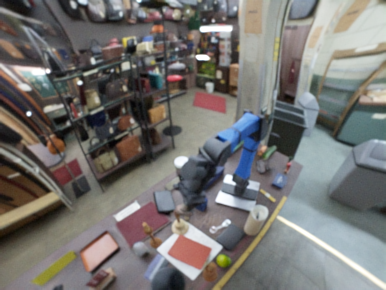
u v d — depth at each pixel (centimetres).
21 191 143.8
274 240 147.7
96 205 186.0
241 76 120.8
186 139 298.0
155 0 175.1
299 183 206.9
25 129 202.5
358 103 231.7
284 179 95.2
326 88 296.1
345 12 242.8
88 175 228.6
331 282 117.1
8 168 131.8
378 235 146.2
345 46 252.9
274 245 143.1
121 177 227.7
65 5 220.4
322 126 334.2
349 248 135.2
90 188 205.6
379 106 223.2
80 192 198.2
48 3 220.7
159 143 266.5
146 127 219.7
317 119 342.8
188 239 69.6
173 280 36.5
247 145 71.9
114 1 254.9
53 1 222.3
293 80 340.4
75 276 55.5
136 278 54.8
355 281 119.6
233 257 62.5
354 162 147.6
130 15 264.0
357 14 238.1
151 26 335.4
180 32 400.0
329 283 116.5
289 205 180.9
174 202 88.3
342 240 139.9
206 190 94.4
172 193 93.2
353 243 138.6
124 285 52.7
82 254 60.3
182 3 330.0
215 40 425.3
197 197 56.6
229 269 58.1
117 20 269.2
